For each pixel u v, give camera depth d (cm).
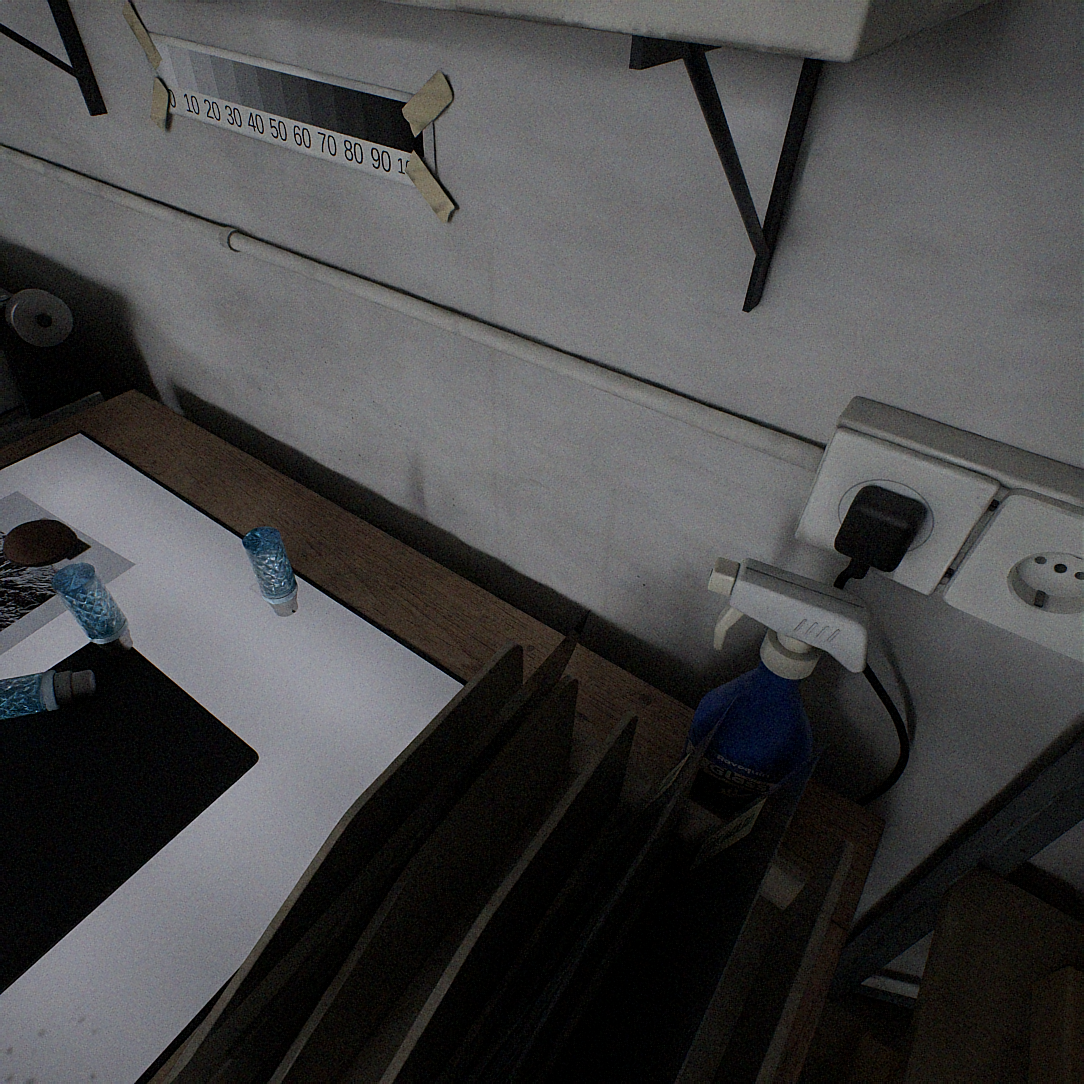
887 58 30.5
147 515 74.1
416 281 56.1
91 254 88.6
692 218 39.7
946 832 55.7
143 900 46.2
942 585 40.1
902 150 32.1
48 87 72.4
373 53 46.2
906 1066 42.4
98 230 83.8
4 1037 40.6
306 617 64.4
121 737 54.6
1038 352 33.4
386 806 39.0
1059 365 33.2
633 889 39.8
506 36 40.2
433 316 54.6
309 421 79.5
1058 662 41.8
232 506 75.5
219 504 75.7
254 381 81.9
